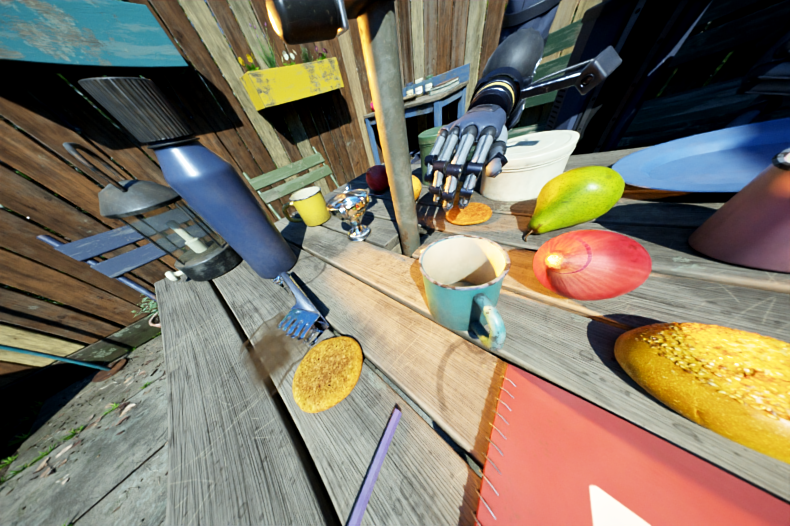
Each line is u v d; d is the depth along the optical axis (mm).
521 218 352
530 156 345
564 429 151
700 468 136
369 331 256
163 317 387
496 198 411
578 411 156
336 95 1845
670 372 153
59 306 1246
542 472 140
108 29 1013
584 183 265
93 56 1004
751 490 132
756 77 365
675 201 301
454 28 1647
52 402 1309
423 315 269
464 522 141
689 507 129
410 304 276
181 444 219
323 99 1773
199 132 1345
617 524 127
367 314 276
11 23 921
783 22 1080
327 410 202
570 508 131
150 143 265
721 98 1057
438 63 1808
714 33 1136
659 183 310
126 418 1106
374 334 251
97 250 738
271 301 348
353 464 170
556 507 132
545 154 339
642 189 334
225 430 215
